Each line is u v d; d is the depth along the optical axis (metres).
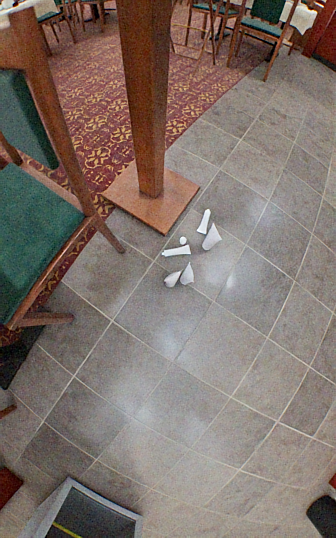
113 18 1.785
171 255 0.947
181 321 0.897
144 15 0.230
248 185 1.046
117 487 0.708
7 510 0.601
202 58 1.387
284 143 1.133
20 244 0.476
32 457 0.730
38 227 0.485
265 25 0.924
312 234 0.988
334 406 0.777
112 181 1.047
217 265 0.950
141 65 0.359
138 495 0.696
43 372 0.842
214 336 0.882
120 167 1.067
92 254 0.962
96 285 0.931
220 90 1.250
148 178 0.847
